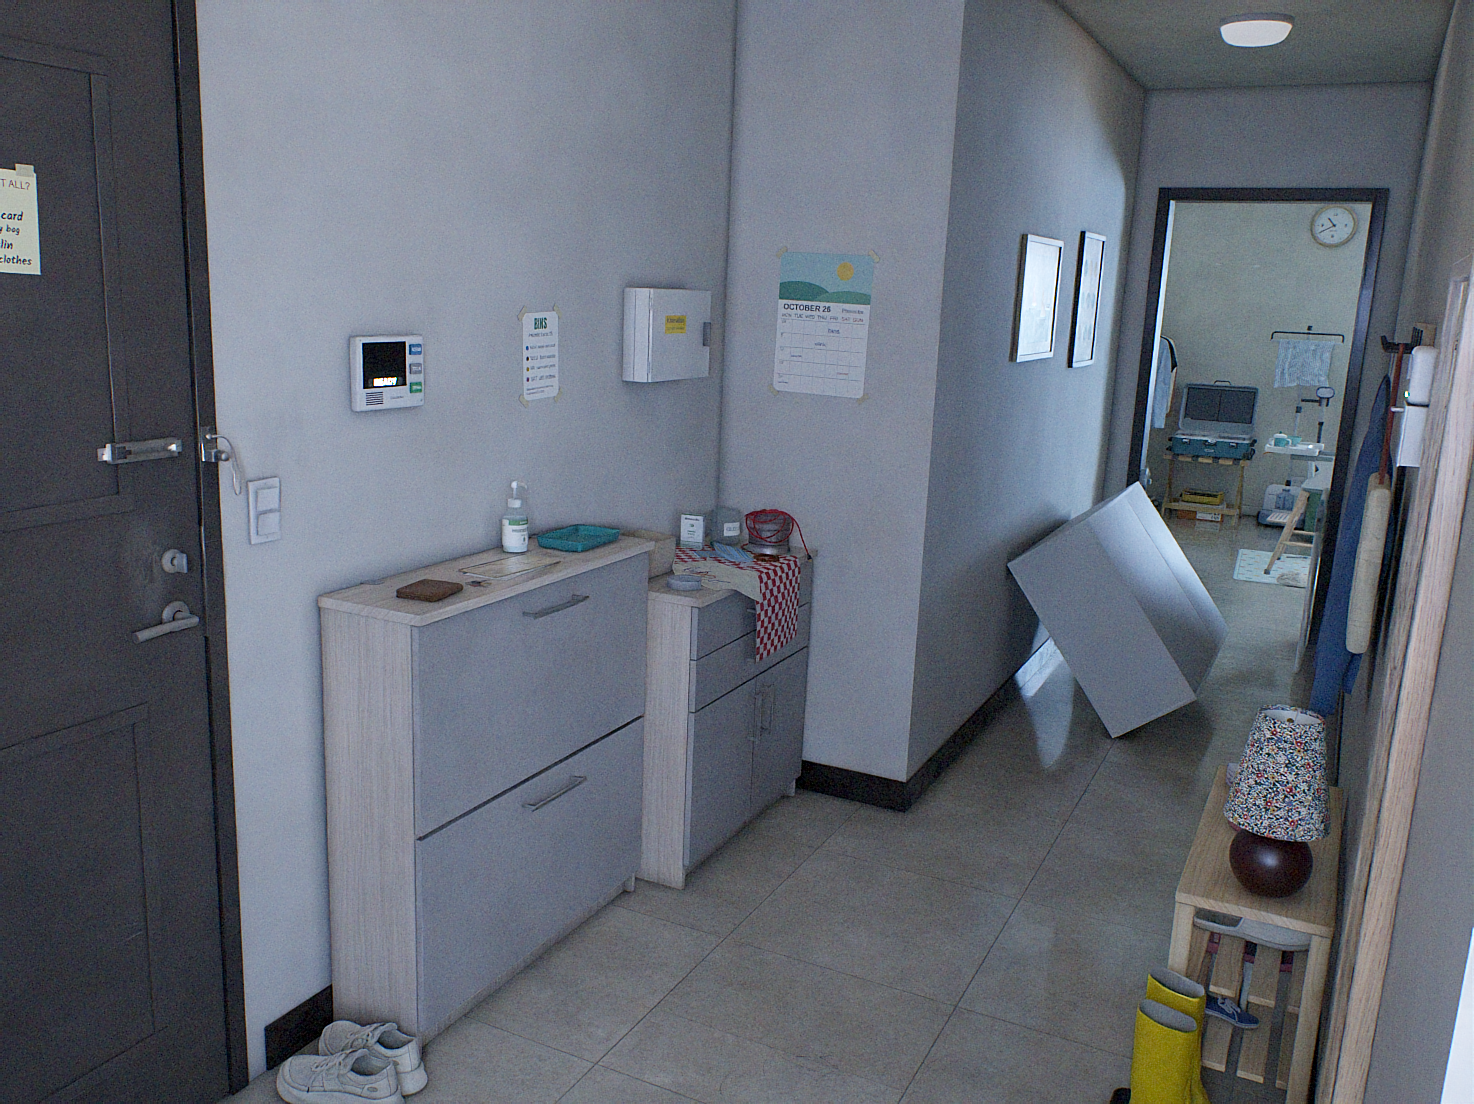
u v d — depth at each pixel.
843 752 4.022
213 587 2.266
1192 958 2.641
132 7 1.980
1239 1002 2.957
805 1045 2.721
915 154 3.577
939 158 3.548
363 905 2.604
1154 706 4.604
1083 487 5.949
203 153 2.134
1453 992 0.799
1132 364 6.270
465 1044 2.675
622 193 3.315
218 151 2.160
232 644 2.334
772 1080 2.596
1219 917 2.789
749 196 3.830
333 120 2.384
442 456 2.801
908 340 3.683
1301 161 5.776
